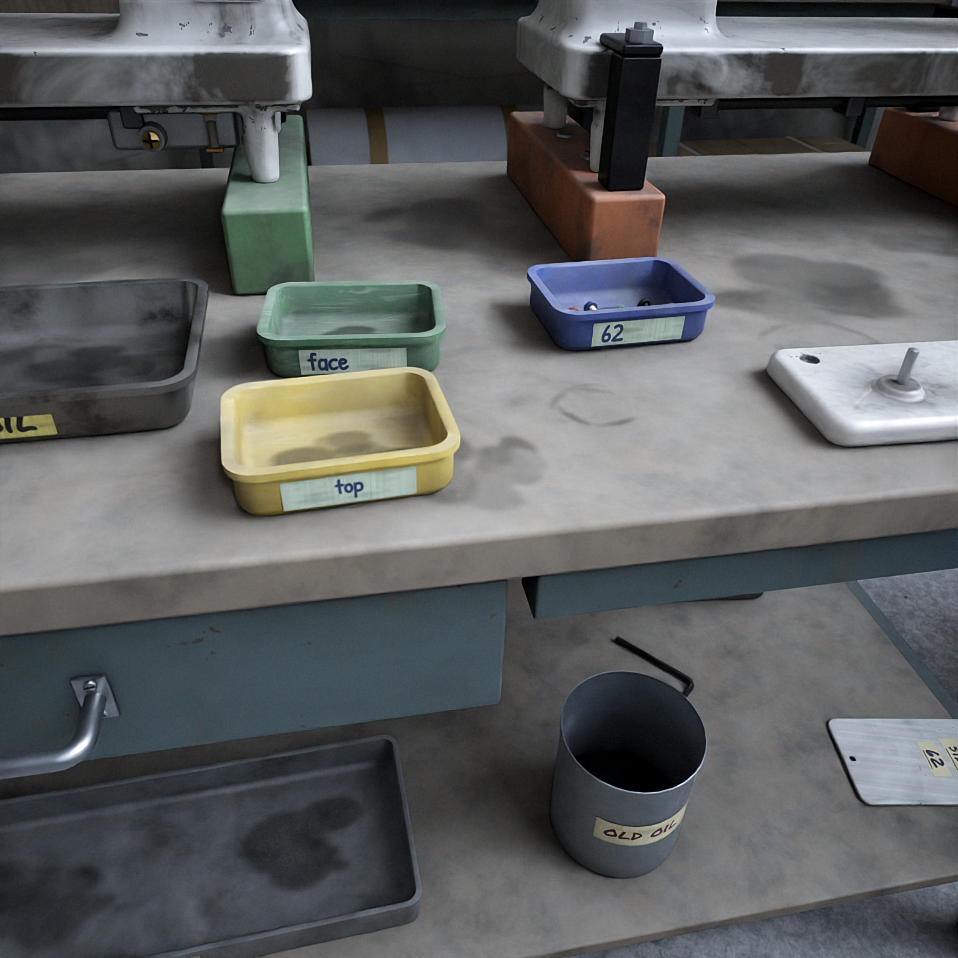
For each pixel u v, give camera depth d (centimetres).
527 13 169.9
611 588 41.1
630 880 73.9
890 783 82.2
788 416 44.2
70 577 32.7
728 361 49.3
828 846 77.0
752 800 80.8
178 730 40.8
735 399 45.6
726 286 58.8
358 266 60.1
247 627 37.5
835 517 38.8
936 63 59.3
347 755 81.1
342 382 40.8
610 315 48.1
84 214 67.9
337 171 80.0
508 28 235.2
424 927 70.1
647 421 43.4
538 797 80.4
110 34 52.2
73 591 32.9
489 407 44.2
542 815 78.9
